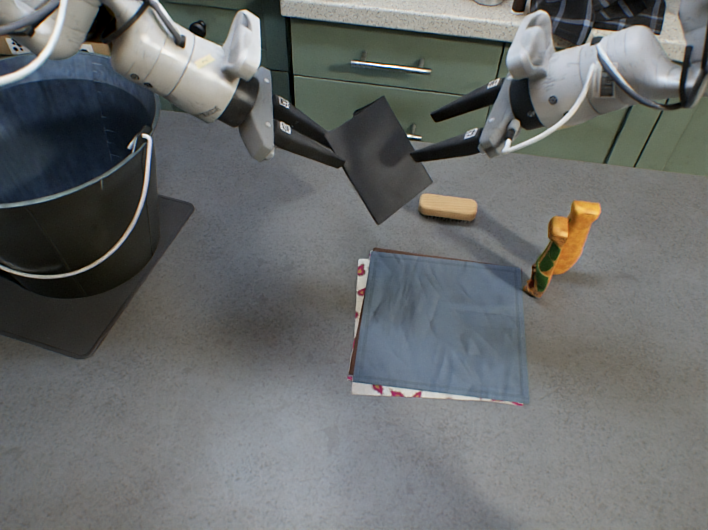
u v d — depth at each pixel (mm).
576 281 951
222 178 1074
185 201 1033
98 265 847
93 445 757
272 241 983
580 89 579
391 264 955
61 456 747
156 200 906
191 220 1007
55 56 549
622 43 551
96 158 992
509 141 618
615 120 1205
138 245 887
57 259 803
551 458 766
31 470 734
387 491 733
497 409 807
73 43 550
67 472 734
